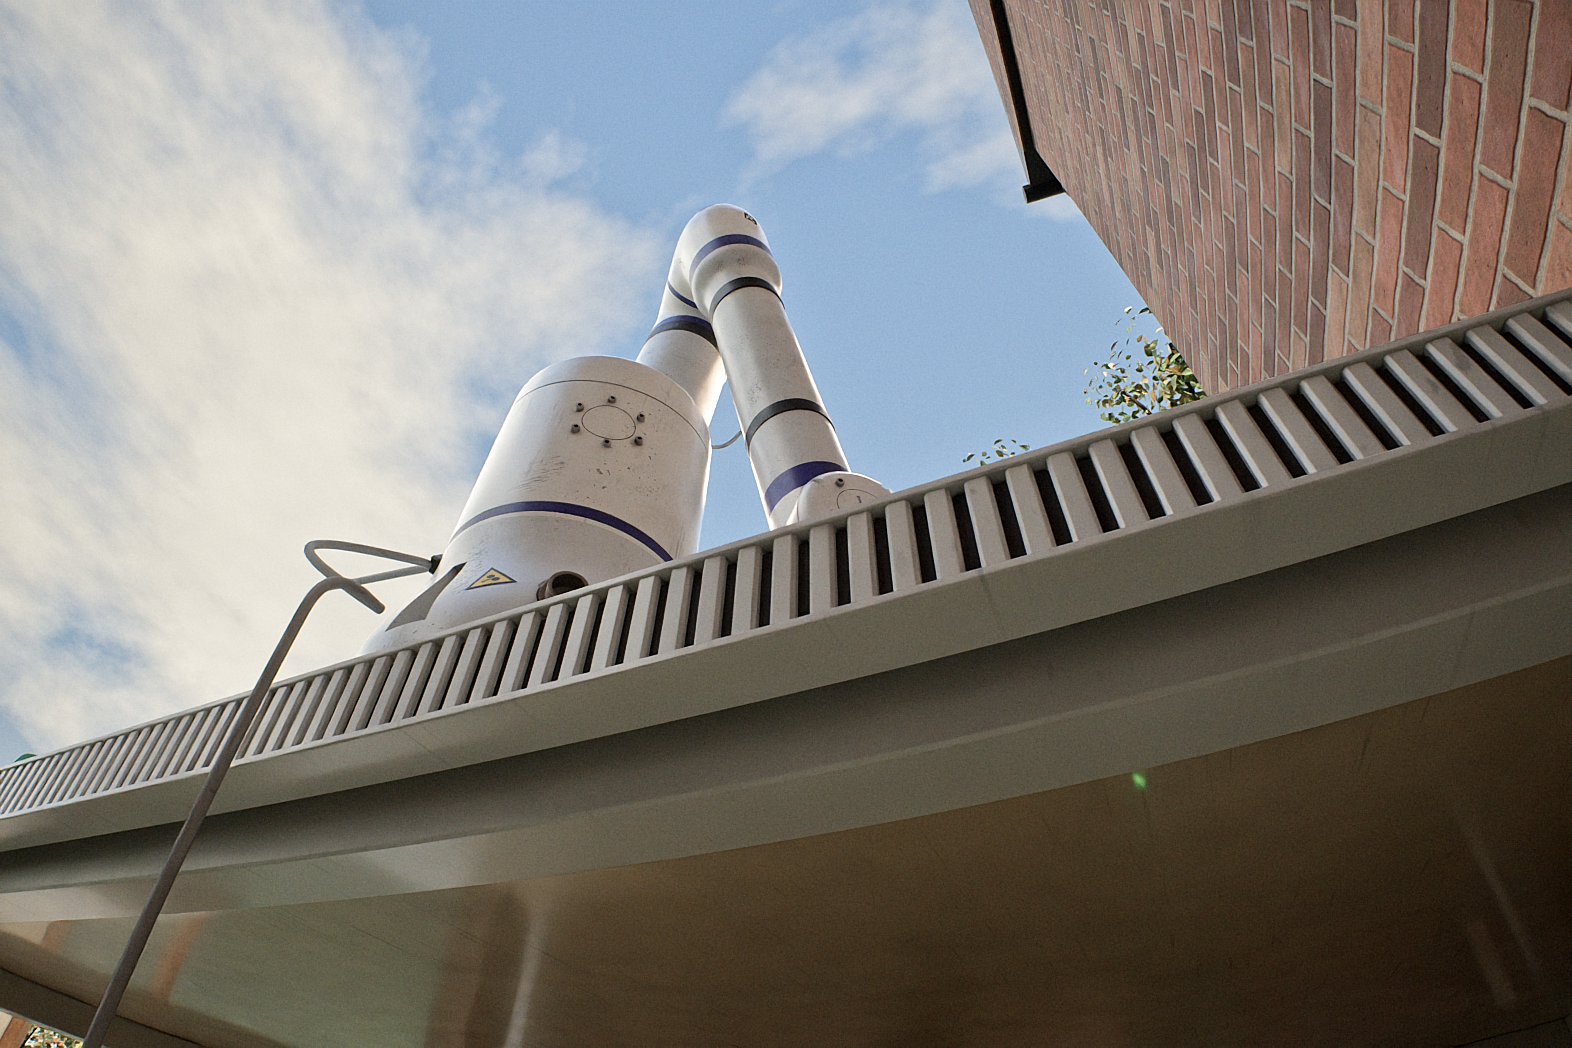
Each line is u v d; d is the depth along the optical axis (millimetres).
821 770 236
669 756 262
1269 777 326
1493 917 496
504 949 500
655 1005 587
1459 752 317
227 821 340
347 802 313
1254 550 199
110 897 366
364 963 550
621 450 494
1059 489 218
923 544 230
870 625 221
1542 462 175
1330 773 325
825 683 241
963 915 435
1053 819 349
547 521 435
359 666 306
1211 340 2178
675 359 964
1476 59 781
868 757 232
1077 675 221
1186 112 1805
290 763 288
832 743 240
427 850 286
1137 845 372
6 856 414
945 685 238
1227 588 219
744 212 1007
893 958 492
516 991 577
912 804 250
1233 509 189
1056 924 449
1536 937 549
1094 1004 589
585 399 521
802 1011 590
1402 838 380
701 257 948
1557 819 377
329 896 331
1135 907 433
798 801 249
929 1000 567
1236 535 195
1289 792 337
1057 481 221
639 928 457
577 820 262
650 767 262
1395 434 183
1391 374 199
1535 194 763
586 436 493
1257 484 194
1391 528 193
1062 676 223
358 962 549
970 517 229
